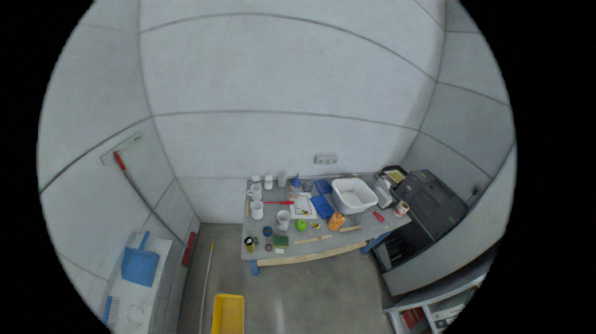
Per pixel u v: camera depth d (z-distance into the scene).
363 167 1.306
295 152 1.094
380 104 0.915
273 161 1.120
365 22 0.561
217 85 0.739
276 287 1.017
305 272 1.156
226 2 0.464
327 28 0.600
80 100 0.213
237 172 1.144
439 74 0.713
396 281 0.803
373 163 1.295
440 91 0.759
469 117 0.501
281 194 1.080
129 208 0.535
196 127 0.871
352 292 0.920
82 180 0.253
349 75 0.778
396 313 0.547
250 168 1.135
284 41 0.639
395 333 0.403
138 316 0.189
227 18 0.523
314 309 0.822
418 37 0.560
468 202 0.505
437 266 0.470
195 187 1.194
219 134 0.927
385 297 0.784
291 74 0.756
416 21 0.479
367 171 1.354
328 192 1.113
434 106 0.868
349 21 0.567
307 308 0.835
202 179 1.146
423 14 0.418
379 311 0.675
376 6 0.478
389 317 0.581
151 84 0.642
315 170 1.237
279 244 0.689
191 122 0.845
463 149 0.597
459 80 0.515
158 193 0.835
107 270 0.253
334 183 1.041
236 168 1.118
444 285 0.346
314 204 0.980
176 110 0.778
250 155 1.061
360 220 0.865
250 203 0.888
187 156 0.992
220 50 0.625
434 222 0.624
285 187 1.156
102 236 0.303
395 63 0.717
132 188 0.582
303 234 0.779
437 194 0.704
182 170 1.064
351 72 0.767
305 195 1.078
